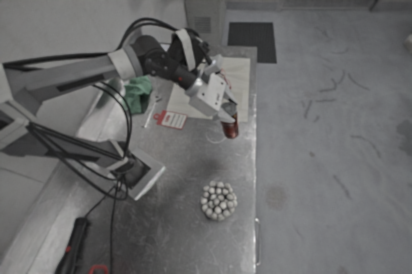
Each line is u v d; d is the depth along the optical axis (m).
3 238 0.497
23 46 0.498
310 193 1.445
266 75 2.114
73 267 0.527
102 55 0.361
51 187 0.583
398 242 1.270
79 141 0.377
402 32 2.371
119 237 0.574
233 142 0.722
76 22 0.648
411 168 1.514
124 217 0.602
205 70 0.396
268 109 1.871
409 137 1.651
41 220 0.564
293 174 1.525
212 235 0.565
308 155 1.604
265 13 2.747
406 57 2.148
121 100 0.856
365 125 1.729
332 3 2.646
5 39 0.461
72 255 0.534
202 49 0.369
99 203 0.627
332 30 2.467
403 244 1.263
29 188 0.545
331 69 2.112
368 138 1.662
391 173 1.500
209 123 0.772
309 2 2.666
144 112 0.816
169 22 1.497
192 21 1.977
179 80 0.426
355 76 2.041
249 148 0.706
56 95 0.320
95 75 0.327
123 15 0.900
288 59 2.231
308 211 1.382
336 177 1.500
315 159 1.583
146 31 1.135
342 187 1.459
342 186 1.463
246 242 0.552
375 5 2.554
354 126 1.729
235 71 0.920
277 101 1.918
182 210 0.604
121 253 0.553
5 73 0.304
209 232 0.569
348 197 1.421
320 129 1.728
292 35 2.458
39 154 0.383
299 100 1.911
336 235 1.300
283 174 1.529
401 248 1.253
